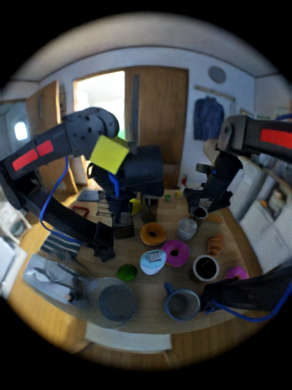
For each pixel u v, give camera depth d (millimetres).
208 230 432
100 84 1897
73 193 1782
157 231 404
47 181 1622
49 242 325
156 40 522
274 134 63
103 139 112
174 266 295
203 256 272
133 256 343
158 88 1083
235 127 129
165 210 543
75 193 1781
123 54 730
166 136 1488
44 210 163
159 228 406
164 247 341
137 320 167
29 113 830
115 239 397
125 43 563
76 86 1006
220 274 264
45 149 109
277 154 65
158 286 257
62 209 211
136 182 161
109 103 3824
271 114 663
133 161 147
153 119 1356
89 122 98
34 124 974
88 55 649
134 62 827
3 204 690
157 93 1128
